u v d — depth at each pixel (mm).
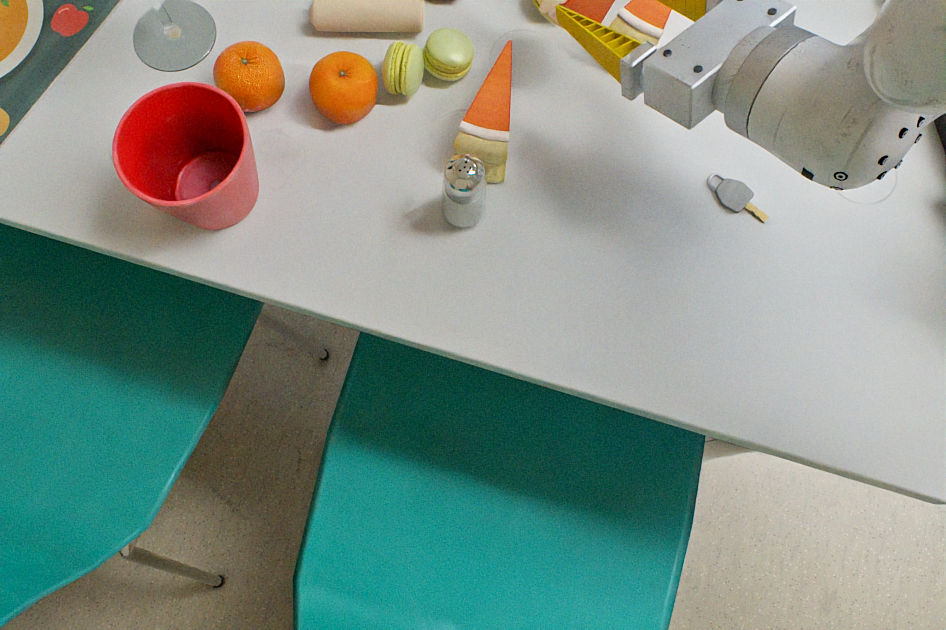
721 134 695
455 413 910
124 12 732
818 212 675
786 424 628
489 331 650
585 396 645
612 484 888
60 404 918
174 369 926
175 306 944
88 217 678
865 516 1313
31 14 728
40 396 920
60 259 962
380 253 668
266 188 684
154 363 929
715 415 630
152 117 618
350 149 693
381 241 671
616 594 856
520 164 689
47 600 1288
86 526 868
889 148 457
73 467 897
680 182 683
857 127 450
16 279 957
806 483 1328
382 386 915
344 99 661
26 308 949
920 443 623
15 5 730
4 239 967
